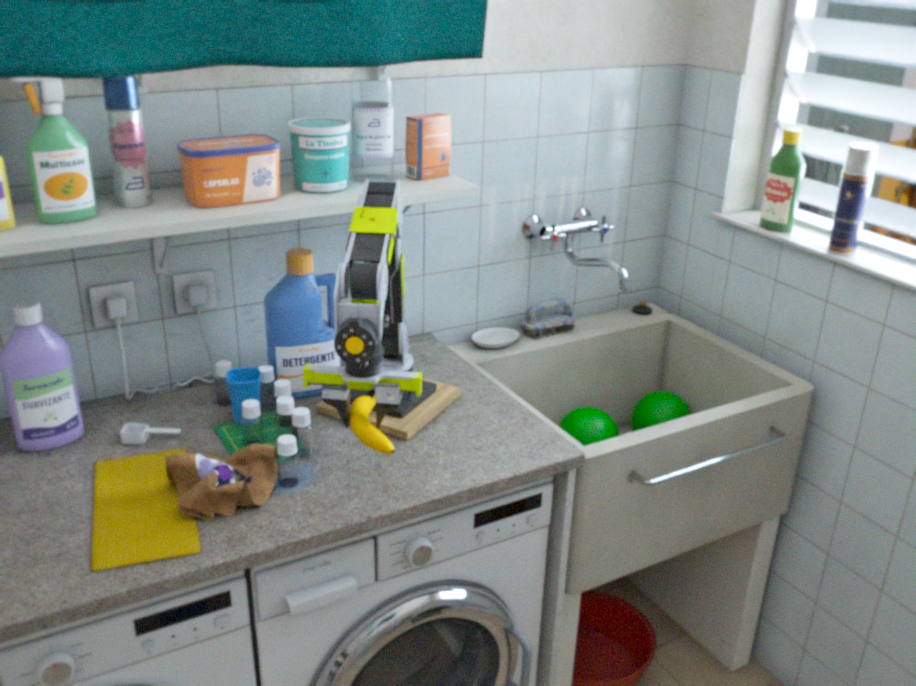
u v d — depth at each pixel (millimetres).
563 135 2125
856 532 2032
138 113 1527
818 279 1996
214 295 1830
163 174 1697
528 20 1971
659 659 2404
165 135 1672
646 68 2173
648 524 1889
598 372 2307
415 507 1495
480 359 2109
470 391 1871
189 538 1387
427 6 719
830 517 2091
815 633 2199
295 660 1550
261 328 1922
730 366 2196
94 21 595
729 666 2368
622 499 1814
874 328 1892
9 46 589
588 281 2341
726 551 2296
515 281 2220
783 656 2311
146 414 1747
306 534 1409
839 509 2063
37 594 1263
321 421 1740
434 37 731
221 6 655
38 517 1430
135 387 1830
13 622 1211
